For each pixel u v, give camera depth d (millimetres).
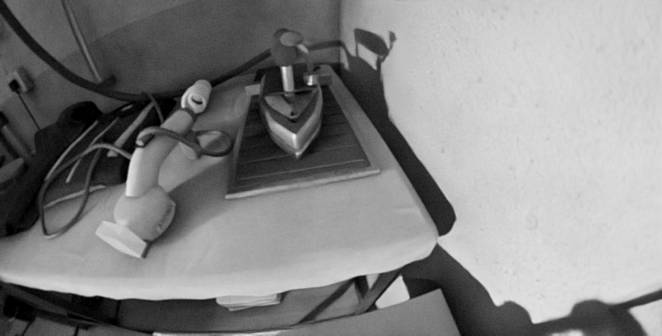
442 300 210
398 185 240
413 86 265
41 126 414
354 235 197
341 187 241
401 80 293
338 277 185
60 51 311
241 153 276
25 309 451
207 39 476
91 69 363
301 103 254
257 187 233
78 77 230
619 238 54
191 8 405
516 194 136
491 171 162
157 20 393
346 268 178
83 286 139
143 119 338
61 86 377
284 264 177
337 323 202
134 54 429
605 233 64
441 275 260
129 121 325
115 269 158
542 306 104
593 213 73
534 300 113
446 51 185
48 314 520
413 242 189
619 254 53
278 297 629
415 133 287
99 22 324
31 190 188
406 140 317
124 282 151
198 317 590
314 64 605
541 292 108
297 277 173
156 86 519
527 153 122
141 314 559
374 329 195
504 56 121
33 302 388
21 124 359
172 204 203
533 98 107
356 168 251
